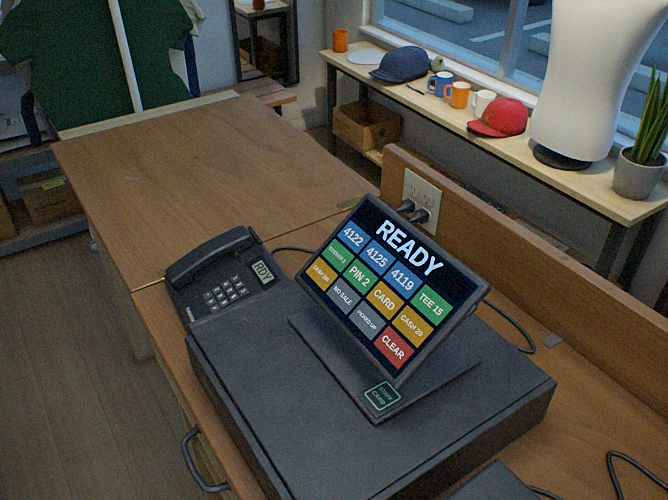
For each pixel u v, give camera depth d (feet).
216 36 10.279
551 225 8.224
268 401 2.559
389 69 8.636
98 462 6.228
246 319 2.966
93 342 7.617
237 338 2.861
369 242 2.660
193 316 3.328
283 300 3.079
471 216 3.571
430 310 2.341
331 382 2.642
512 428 2.620
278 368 2.708
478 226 3.548
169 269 3.511
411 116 10.085
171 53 6.438
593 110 6.142
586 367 3.122
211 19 10.060
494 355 2.769
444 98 8.345
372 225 2.691
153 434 6.503
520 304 3.473
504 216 3.416
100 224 4.196
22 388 7.020
